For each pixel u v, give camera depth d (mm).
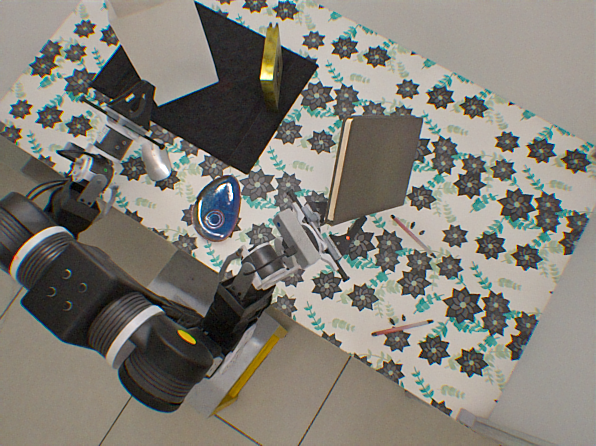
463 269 1153
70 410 1825
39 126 1278
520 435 821
